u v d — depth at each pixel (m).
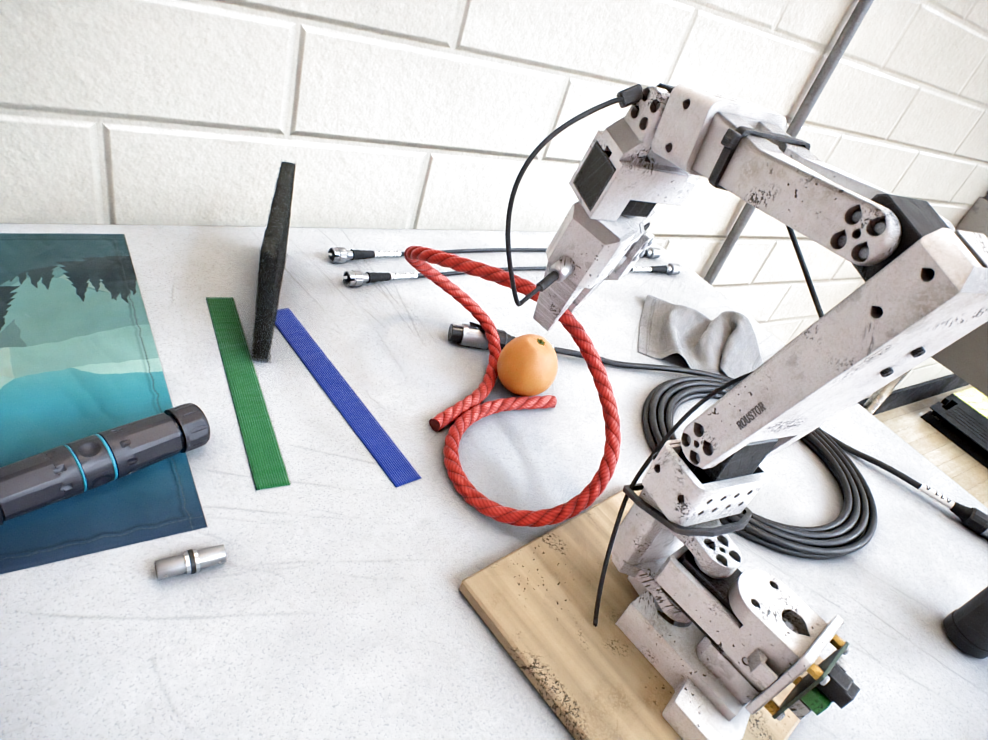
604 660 0.340
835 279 1.411
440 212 0.740
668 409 0.546
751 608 0.300
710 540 0.326
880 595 0.460
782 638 0.292
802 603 0.313
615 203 0.345
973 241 0.214
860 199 0.227
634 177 0.333
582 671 0.331
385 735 0.287
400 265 0.624
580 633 0.349
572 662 0.333
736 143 0.271
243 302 0.503
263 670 0.293
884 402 2.278
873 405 2.042
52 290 0.446
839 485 0.552
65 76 0.476
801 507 0.514
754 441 0.285
